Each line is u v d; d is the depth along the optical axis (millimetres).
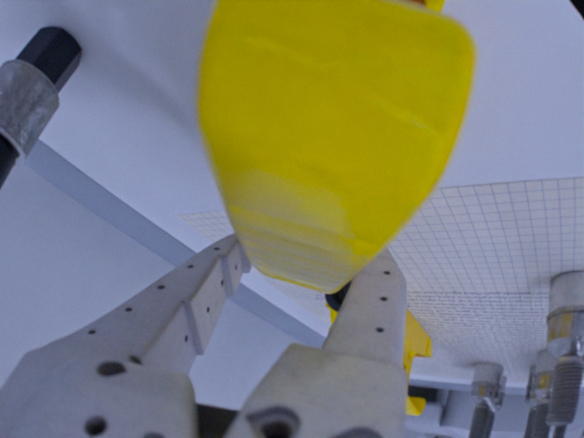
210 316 99
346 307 83
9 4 88
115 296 268
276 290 252
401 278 92
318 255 64
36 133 93
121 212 210
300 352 57
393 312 81
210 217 182
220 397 338
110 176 174
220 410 55
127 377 52
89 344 72
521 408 395
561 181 95
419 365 339
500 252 137
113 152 154
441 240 142
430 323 228
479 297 177
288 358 56
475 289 171
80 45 102
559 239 118
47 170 190
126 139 142
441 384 402
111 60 105
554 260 130
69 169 180
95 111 131
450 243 142
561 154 87
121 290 272
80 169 177
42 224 229
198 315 92
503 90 79
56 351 67
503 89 78
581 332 118
